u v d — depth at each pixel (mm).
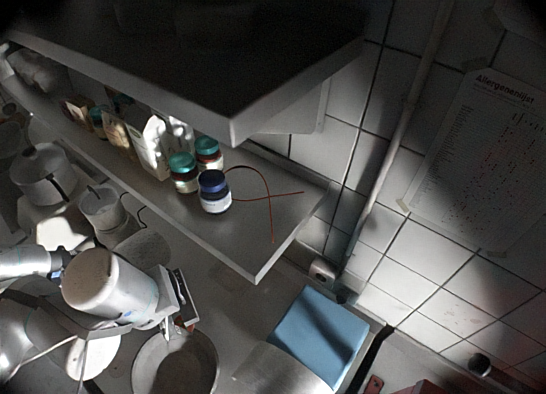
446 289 638
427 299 700
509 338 599
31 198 933
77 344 363
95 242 1020
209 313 984
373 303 863
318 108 538
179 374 829
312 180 671
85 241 1151
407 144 481
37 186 896
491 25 303
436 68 379
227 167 705
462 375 782
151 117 554
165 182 665
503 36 304
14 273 616
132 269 459
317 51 349
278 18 436
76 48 357
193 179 602
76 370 365
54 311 386
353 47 392
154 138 583
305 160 655
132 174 679
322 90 509
